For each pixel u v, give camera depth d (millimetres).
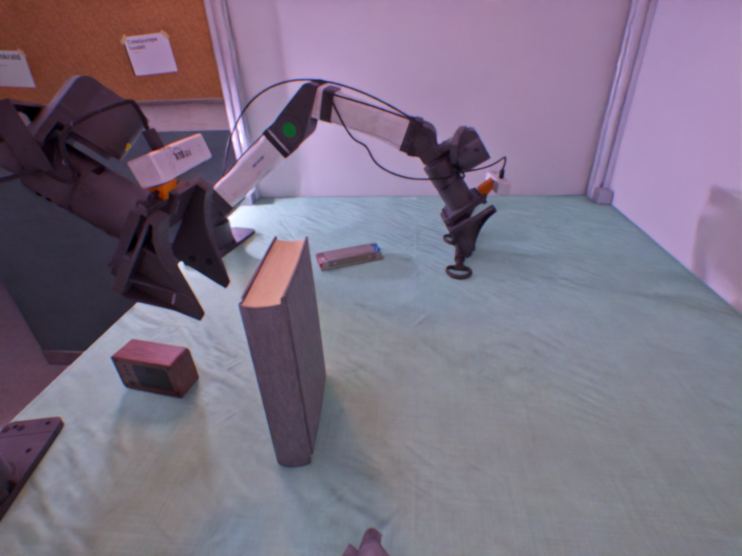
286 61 1079
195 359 620
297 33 1043
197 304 411
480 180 1183
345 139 1166
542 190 1178
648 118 930
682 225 806
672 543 370
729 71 691
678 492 410
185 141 376
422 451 464
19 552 388
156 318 721
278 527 398
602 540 375
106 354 640
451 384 552
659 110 888
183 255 467
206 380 580
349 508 411
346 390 551
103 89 377
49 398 563
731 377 541
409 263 858
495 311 694
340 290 776
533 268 816
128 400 553
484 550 372
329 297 756
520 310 694
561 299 717
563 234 948
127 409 539
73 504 427
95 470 461
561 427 484
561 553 367
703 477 423
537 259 848
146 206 362
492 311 695
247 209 1192
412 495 420
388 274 821
